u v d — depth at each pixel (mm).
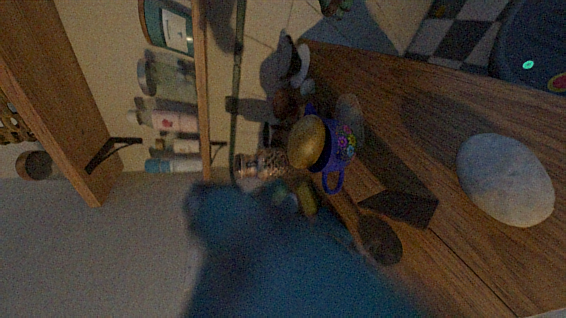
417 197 190
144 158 450
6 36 166
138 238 337
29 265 239
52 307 220
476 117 148
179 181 493
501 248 134
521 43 378
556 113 107
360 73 273
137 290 276
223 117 505
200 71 285
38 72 206
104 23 268
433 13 681
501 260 134
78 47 267
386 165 235
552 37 333
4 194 288
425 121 188
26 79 190
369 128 260
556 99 106
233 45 399
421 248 194
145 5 226
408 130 206
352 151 239
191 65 378
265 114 575
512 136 127
